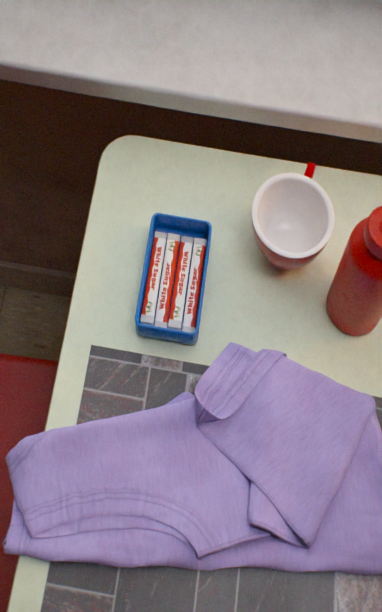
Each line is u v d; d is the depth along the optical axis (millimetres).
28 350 1583
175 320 797
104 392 779
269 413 747
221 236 852
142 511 728
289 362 781
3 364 1069
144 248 843
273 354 782
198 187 875
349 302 757
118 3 894
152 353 797
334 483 724
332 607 708
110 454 749
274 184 813
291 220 848
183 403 760
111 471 742
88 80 857
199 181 878
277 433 742
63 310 1619
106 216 857
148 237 817
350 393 763
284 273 836
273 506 720
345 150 1082
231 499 725
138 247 844
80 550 712
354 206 871
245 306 820
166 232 848
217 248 846
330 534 722
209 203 867
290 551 718
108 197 866
